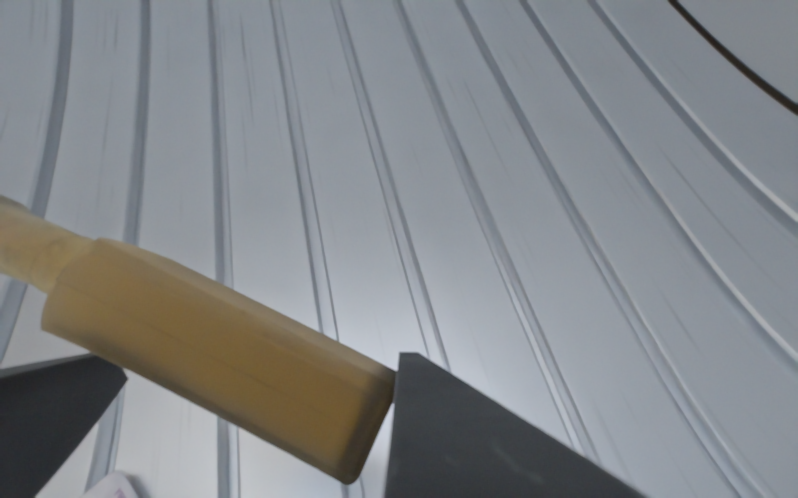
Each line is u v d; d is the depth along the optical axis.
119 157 0.321
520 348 0.244
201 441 0.221
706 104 0.340
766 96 0.340
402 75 0.366
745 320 0.259
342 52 0.383
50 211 0.296
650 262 0.271
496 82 0.360
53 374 0.097
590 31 0.391
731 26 0.365
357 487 0.220
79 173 0.313
